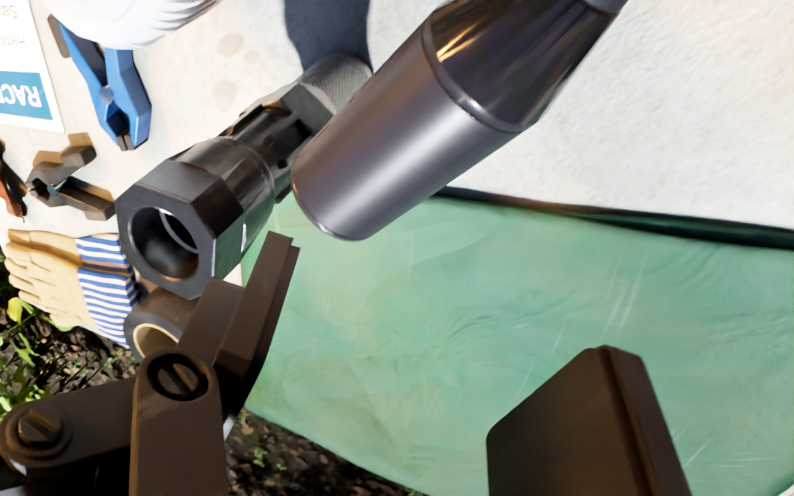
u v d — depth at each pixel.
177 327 0.507
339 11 0.263
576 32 0.115
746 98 0.186
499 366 0.339
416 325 0.364
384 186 0.165
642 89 0.205
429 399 0.401
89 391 0.079
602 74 0.210
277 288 0.088
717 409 0.260
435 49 0.132
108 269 0.592
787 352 0.223
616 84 0.209
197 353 0.086
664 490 0.066
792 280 0.206
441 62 0.131
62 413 0.075
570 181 0.245
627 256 0.244
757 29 0.172
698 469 0.287
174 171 0.221
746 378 0.242
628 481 0.069
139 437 0.068
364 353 0.416
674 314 0.246
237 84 0.333
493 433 0.107
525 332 0.311
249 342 0.077
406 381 0.406
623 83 0.207
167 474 0.065
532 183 0.257
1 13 0.426
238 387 0.080
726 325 0.234
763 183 0.198
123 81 0.374
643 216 0.234
